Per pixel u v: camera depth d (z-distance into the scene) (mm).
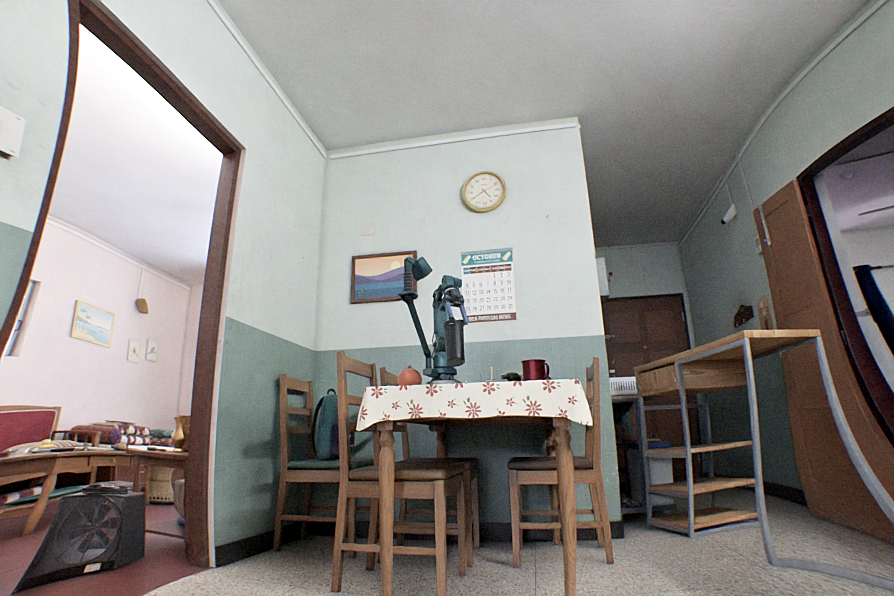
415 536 2613
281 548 2344
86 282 4482
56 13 1364
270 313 2528
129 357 5083
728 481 2375
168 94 1837
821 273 2382
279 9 2154
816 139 2413
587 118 3117
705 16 2184
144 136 3066
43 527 2631
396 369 2900
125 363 5023
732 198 3608
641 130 3225
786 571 1603
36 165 1219
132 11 1580
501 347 2805
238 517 2085
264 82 2561
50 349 4019
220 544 1913
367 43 2457
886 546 2160
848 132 2250
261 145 2528
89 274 4528
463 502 1966
